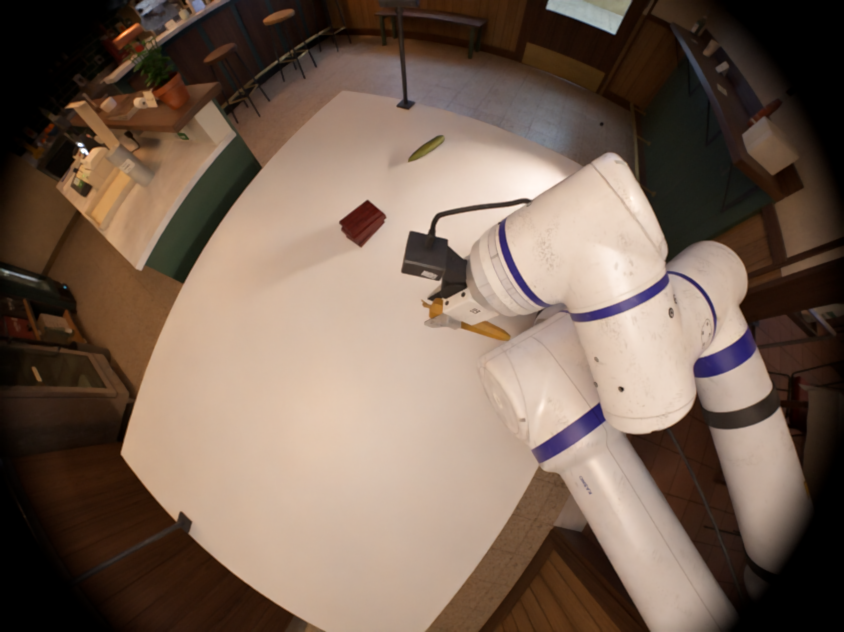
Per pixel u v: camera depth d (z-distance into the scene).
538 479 1.240
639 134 1.808
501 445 0.612
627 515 0.219
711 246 0.183
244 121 2.023
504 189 0.786
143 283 1.612
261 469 0.605
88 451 0.857
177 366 0.677
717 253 0.173
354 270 0.730
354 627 0.472
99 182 0.690
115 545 0.580
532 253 0.199
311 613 0.483
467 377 0.656
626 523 0.215
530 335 0.391
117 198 0.656
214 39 1.378
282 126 1.936
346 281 0.723
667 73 1.339
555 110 1.920
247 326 0.702
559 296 0.212
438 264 0.256
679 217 1.092
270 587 0.504
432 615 0.485
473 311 0.300
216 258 0.762
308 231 0.767
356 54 2.269
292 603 0.491
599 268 0.163
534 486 1.232
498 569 1.106
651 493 0.222
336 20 2.274
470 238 0.744
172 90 0.462
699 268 0.171
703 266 0.170
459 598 1.060
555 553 0.993
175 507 0.559
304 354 0.679
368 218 0.685
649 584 0.164
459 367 0.662
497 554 1.134
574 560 0.838
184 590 0.626
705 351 0.176
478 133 0.854
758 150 0.451
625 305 0.157
